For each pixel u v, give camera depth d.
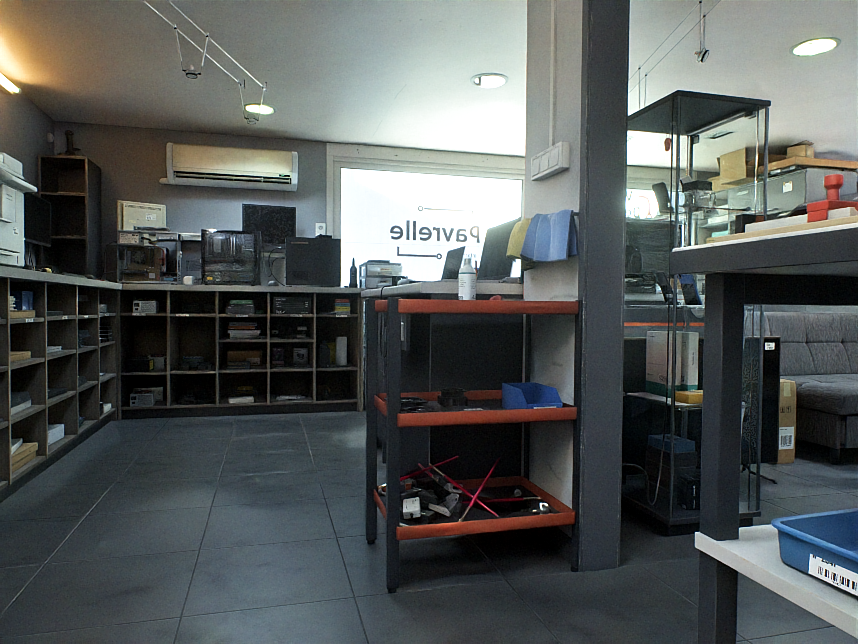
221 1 2.802
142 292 4.690
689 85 3.800
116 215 4.778
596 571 1.882
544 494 2.067
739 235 0.661
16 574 1.824
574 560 1.874
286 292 4.676
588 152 1.843
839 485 2.831
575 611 1.632
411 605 1.657
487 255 2.739
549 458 2.096
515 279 2.345
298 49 3.319
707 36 3.116
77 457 3.220
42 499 2.525
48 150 4.526
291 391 5.002
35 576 1.812
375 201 5.339
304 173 5.139
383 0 2.779
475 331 2.270
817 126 4.623
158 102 4.211
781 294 0.701
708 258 0.652
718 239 0.692
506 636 1.505
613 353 1.879
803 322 3.853
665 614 1.621
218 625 1.544
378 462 3.173
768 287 0.696
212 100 4.159
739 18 2.920
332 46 3.277
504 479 2.233
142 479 2.826
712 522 0.691
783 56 3.353
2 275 2.306
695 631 1.536
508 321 2.303
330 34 3.132
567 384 1.971
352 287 4.668
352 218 5.291
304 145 5.133
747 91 3.896
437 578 1.823
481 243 5.603
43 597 1.683
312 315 4.589
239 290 4.402
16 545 2.043
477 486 2.207
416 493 1.969
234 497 2.574
